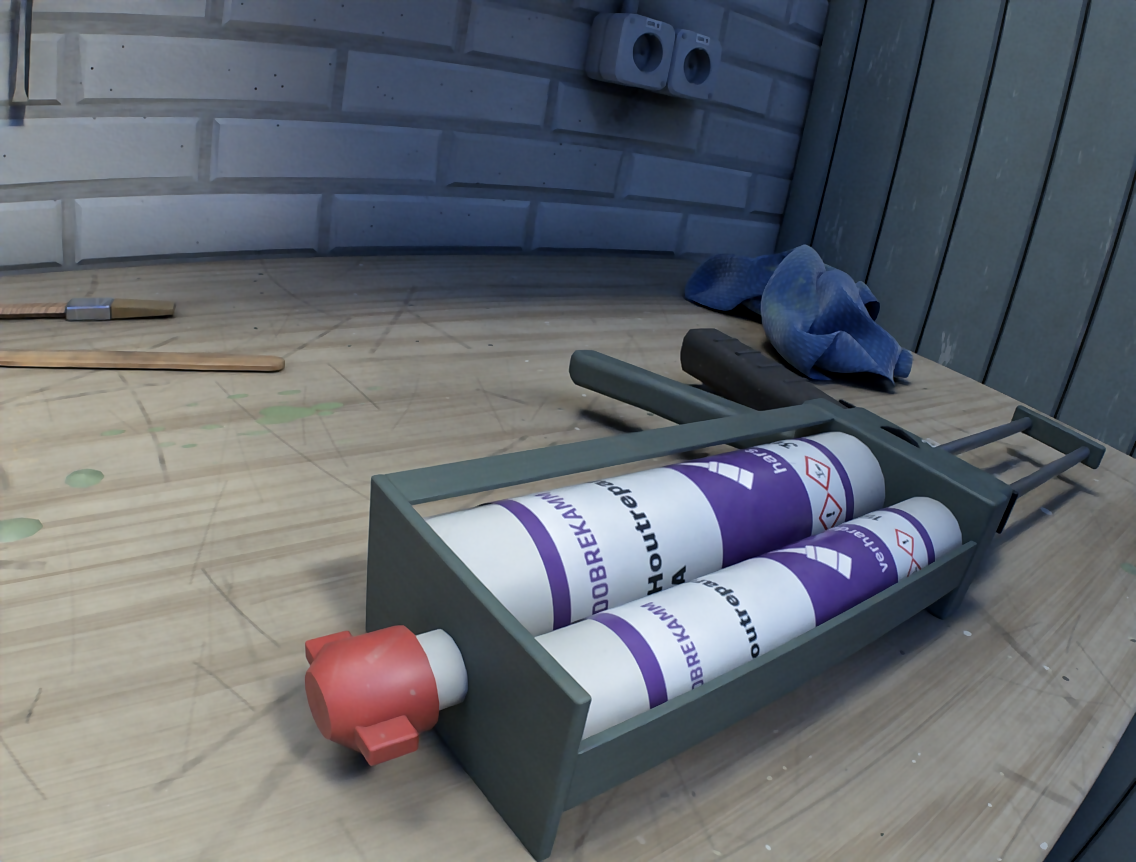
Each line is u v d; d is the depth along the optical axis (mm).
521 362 462
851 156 884
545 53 677
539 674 146
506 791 166
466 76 642
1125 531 391
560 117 721
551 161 739
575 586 196
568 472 224
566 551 198
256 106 548
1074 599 308
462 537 189
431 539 178
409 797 171
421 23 593
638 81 694
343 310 500
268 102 551
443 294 573
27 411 300
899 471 286
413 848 158
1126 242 641
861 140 869
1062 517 393
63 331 391
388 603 203
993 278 767
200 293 490
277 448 314
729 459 257
